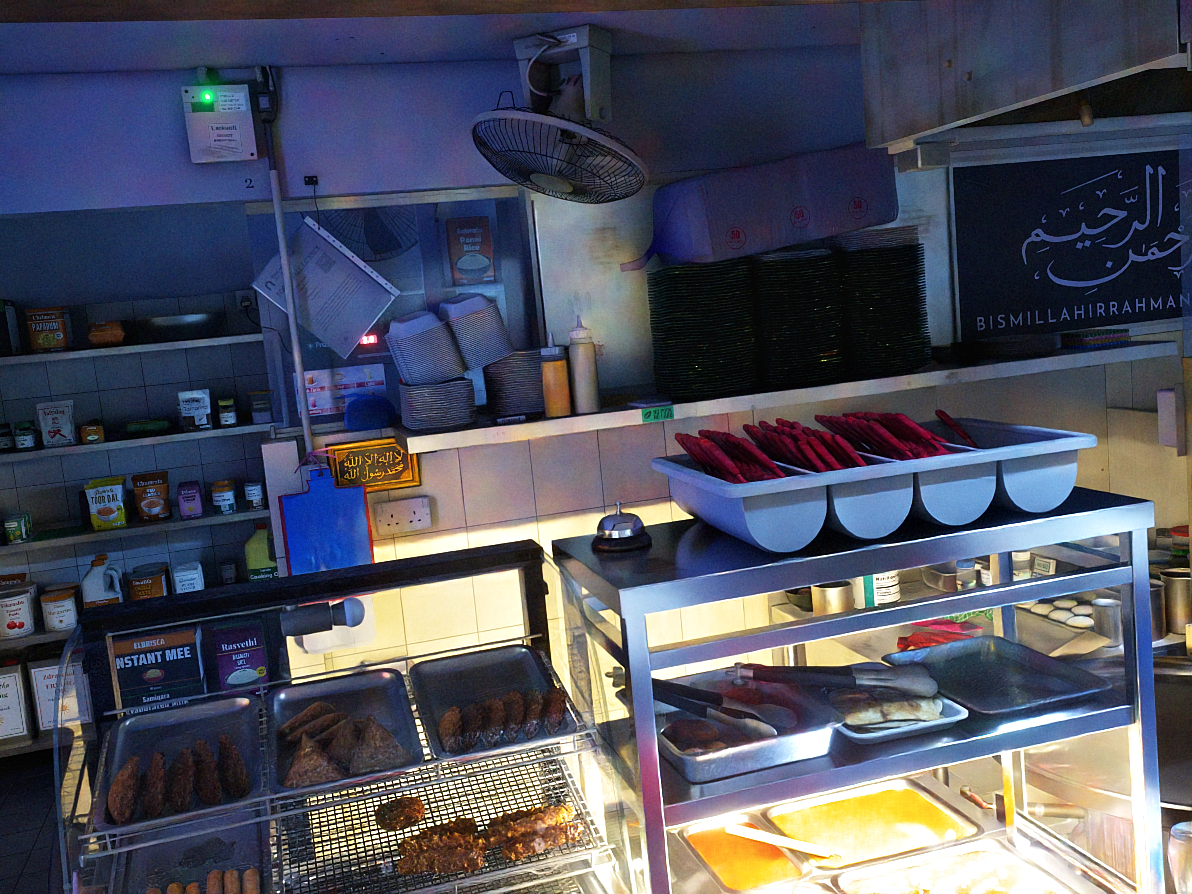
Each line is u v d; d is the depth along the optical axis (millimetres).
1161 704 2363
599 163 2691
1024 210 3533
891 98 2157
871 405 3442
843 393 3056
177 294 5354
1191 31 1476
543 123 2687
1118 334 3387
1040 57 1755
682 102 3190
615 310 3214
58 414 4815
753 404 2987
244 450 5501
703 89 3203
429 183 3018
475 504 3132
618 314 3218
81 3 986
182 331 4952
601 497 3232
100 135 2791
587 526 3228
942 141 2247
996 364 3178
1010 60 1822
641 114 3160
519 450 3153
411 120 2990
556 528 3203
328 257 2979
